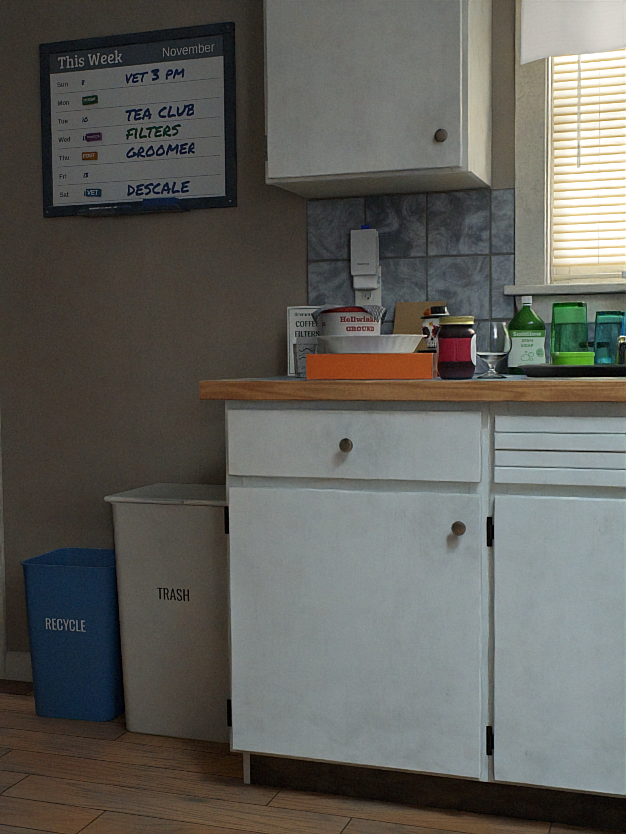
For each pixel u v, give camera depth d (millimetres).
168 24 3001
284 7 2551
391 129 2487
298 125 2558
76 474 3185
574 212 2697
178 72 2988
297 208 2913
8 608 3290
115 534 2784
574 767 2138
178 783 2482
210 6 2958
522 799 2272
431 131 2457
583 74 2671
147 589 2761
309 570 2293
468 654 2193
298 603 2305
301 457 2283
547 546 2128
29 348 3209
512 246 2726
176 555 2725
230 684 2391
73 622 2885
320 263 2893
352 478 2250
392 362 2280
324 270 2890
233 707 2370
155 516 2734
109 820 2287
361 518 2248
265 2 2586
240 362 2995
